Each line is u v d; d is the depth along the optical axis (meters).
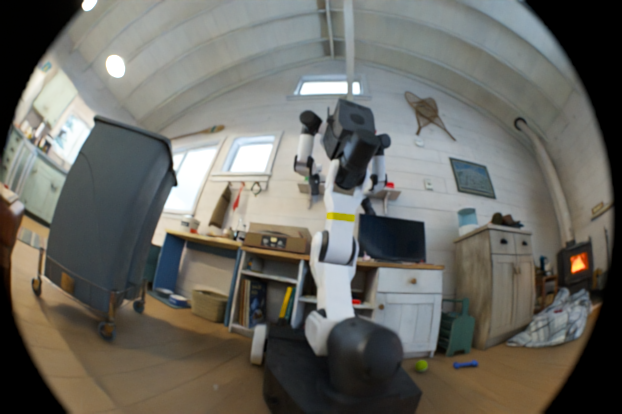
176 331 0.706
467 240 1.071
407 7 1.194
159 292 1.174
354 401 0.234
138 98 2.134
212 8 1.346
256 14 1.735
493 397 0.166
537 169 1.291
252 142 2.226
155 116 2.702
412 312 0.850
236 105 2.568
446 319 0.924
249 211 1.733
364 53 2.486
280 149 1.977
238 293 1.084
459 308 0.988
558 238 0.853
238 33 1.982
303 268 1.099
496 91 1.371
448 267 1.239
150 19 0.938
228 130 2.310
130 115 2.296
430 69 1.995
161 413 0.165
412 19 1.309
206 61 2.247
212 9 1.364
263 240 1.152
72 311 0.257
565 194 0.721
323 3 1.740
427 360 0.693
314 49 2.683
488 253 0.816
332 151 0.861
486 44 0.868
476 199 1.393
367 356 0.274
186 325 0.843
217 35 1.870
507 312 0.617
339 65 2.683
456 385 0.359
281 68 2.849
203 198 1.904
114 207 0.435
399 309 0.872
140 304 0.706
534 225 1.085
